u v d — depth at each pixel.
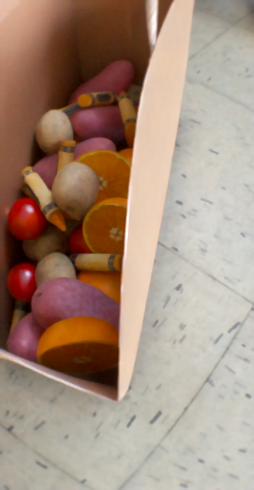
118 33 0.391
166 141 0.256
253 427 0.351
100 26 0.383
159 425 0.355
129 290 0.128
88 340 0.231
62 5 0.334
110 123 0.393
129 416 0.359
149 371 0.381
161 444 0.345
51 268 0.329
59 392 0.369
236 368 0.382
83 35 0.402
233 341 0.395
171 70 0.212
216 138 0.515
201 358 0.387
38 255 0.366
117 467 0.332
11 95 0.310
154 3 0.121
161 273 0.429
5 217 0.351
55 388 0.371
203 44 0.626
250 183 0.483
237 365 0.383
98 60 0.444
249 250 0.442
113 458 0.337
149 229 0.223
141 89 0.454
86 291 0.299
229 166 0.494
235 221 0.458
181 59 0.255
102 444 0.344
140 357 0.388
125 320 0.113
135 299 0.179
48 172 0.371
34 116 0.371
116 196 0.367
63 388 0.371
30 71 0.333
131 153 0.388
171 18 0.171
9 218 0.338
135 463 0.335
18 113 0.334
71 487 0.318
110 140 0.414
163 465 0.334
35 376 0.375
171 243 0.444
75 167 0.318
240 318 0.406
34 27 0.306
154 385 0.375
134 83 0.479
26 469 0.325
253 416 0.356
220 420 0.356
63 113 0.367
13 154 0.344
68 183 0.310
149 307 0.412
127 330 0.130
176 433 0.351
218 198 0.472
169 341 0.396
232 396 0.368
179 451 0.341
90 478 0.325
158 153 0.216
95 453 0.339
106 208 0.327
